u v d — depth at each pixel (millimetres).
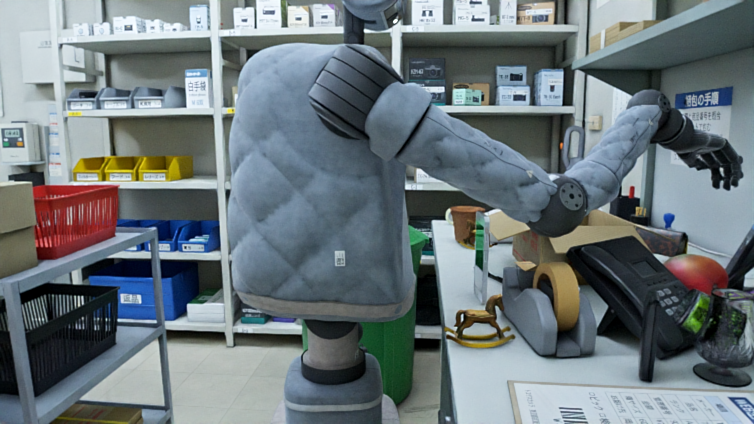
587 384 618
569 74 2716
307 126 746
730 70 1228
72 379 1394
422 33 2477
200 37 2532
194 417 2083
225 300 2738
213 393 2283
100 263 3083
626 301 752
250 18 2580
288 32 2483
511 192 693
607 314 758
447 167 683
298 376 987
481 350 728
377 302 800
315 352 969
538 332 701
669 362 680
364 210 765
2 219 1164
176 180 2763
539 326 697
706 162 960
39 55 2944
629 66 1547
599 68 1611
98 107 2669
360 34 900
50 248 1350
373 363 1044
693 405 561
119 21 2624
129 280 2801
